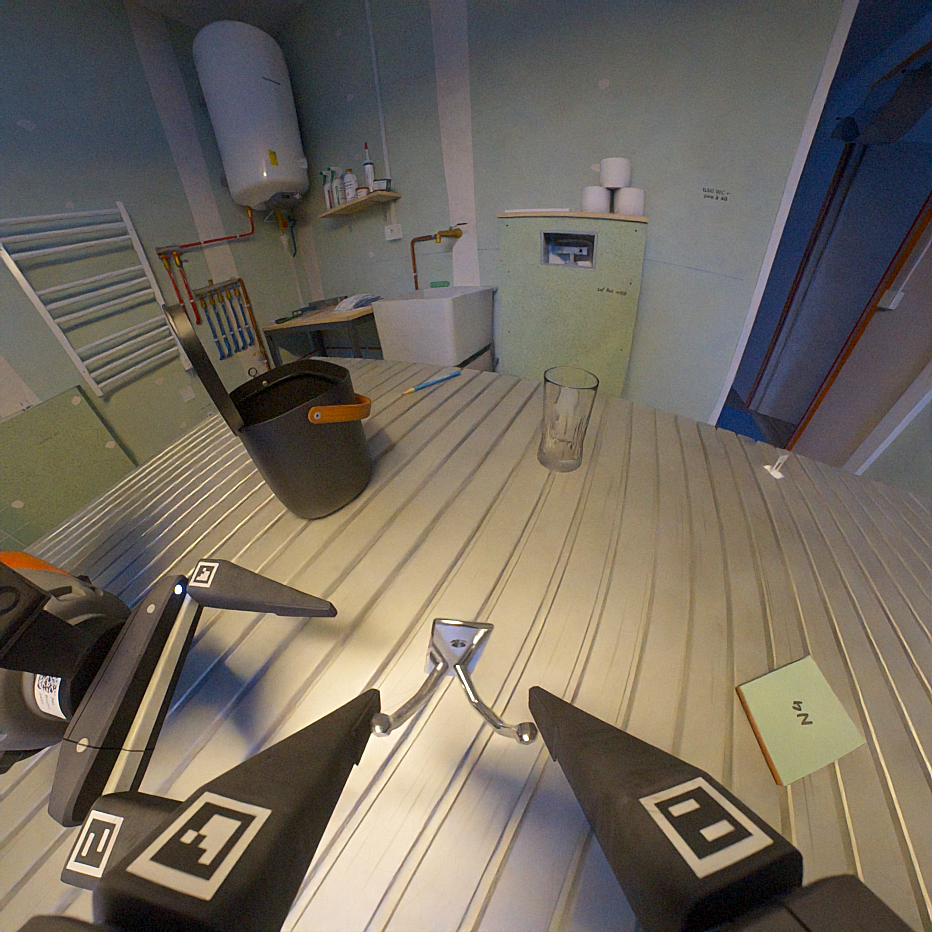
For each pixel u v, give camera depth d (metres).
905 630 0.123
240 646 0.205
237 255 1.172
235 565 0.146
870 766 0.075
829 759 0.085
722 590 0.214
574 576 0.257
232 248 1.128
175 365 1.104
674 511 0.301
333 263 1.480
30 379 0.543
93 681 0.070
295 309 1.683
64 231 0.465
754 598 0.198
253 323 1.405
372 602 0.256
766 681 0.136
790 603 0.182
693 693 0.153
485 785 0.131
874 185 0.610
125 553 0.281
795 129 0.334
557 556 0.276
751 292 0.673
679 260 0.757
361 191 0.991
